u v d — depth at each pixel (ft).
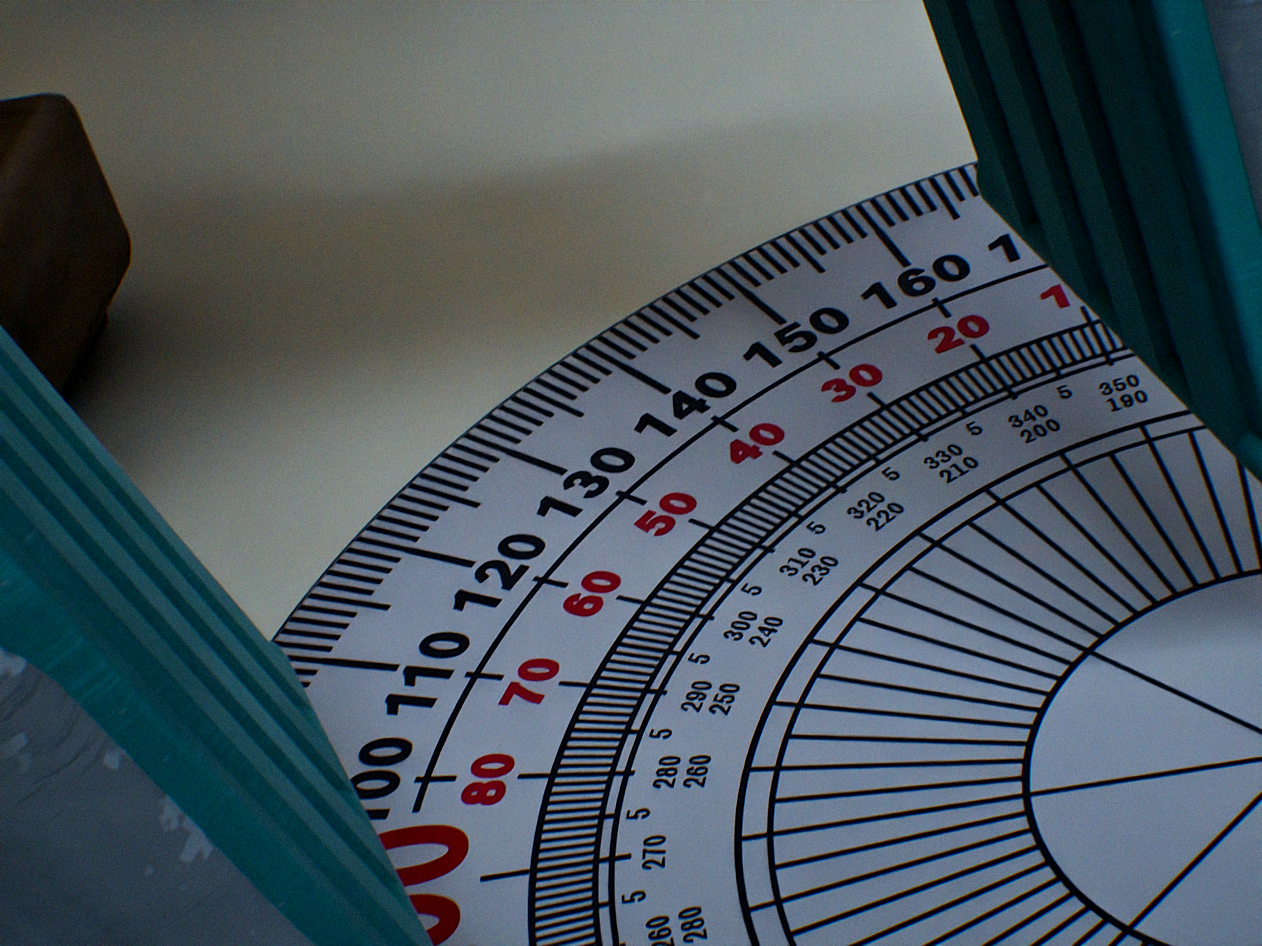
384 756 0.468
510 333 0.568
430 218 0.613
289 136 0.661
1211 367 0.350
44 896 0.305
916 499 0.491
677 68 0.640
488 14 0.686
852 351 0.532
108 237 0.593
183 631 0.331
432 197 0.621
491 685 0.480
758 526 0.492
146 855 0.306
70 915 0.308
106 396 0.588
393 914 0.347
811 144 0.597
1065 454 0.490
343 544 0.524
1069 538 0.472
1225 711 0.430
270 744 0.343
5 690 0.284
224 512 0.542
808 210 0.576
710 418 0.522
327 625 0.501
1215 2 0.302
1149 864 0.409
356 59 0.685
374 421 0.554
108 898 0.307
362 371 0.570
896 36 0.626
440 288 0.589
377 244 0.610
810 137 0.600
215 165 0.659
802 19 0.643
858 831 0.429
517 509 0.519
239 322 0.598
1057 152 0.367
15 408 0.320
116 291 0.623
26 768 0.291
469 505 0.519
